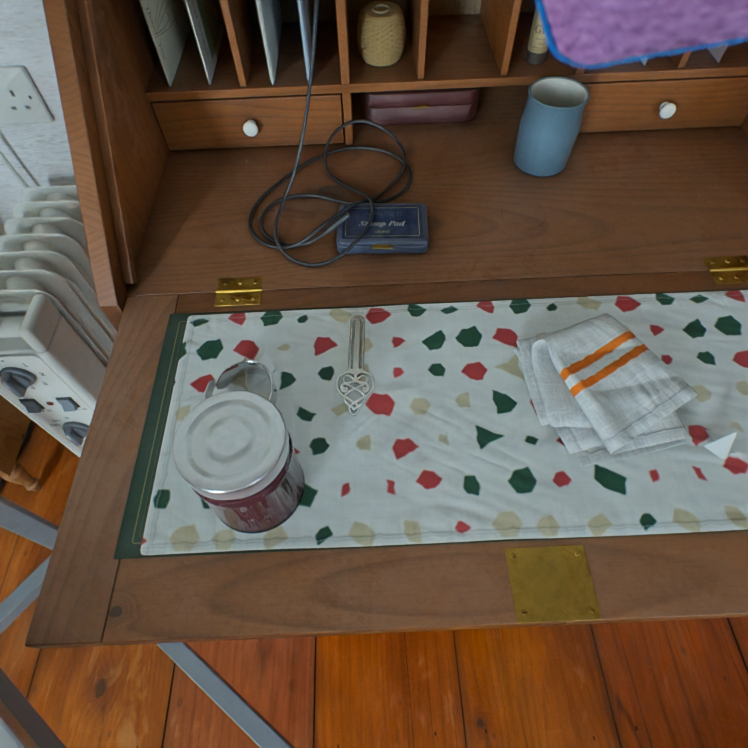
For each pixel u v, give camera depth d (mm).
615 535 383
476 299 515
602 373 441
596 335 456
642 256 542
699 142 650
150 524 395
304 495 405
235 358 480
